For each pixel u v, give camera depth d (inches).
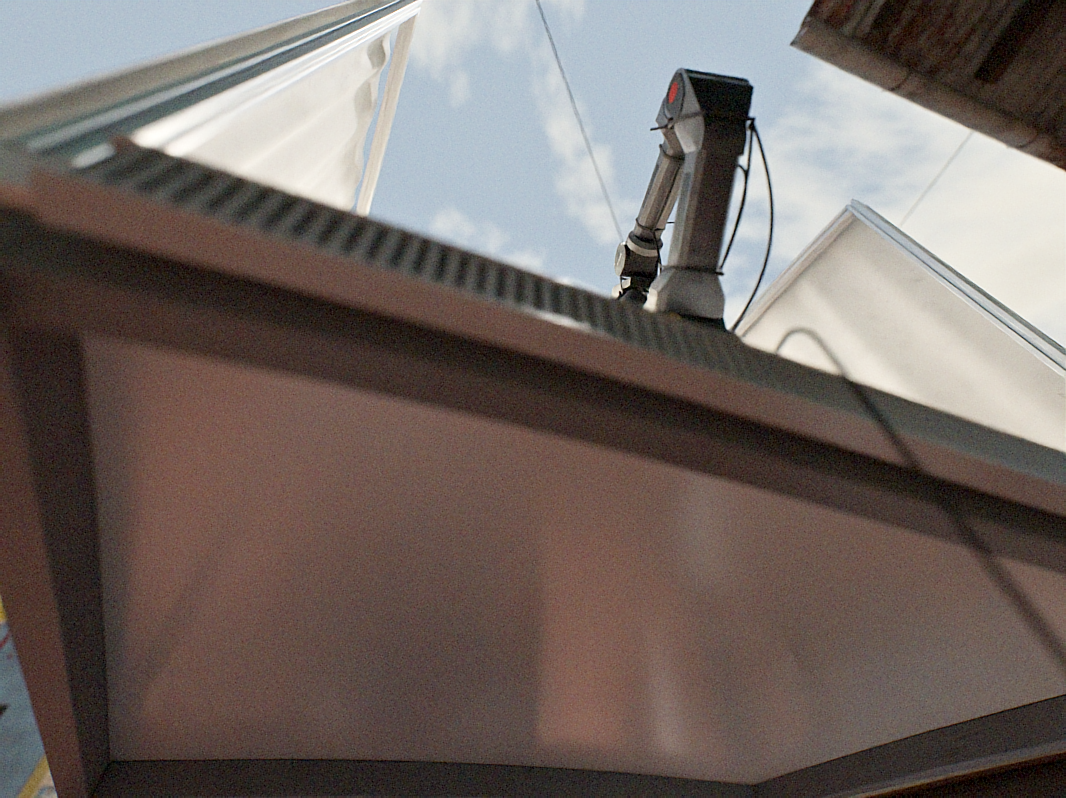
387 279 9.26
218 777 30.40
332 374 9.75
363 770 32.78
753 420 12.95
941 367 39.81
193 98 13.21
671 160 23.14
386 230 10.45
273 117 22.31
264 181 9.78
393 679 24.88
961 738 30.71
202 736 28.13
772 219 18.37
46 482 11.72
